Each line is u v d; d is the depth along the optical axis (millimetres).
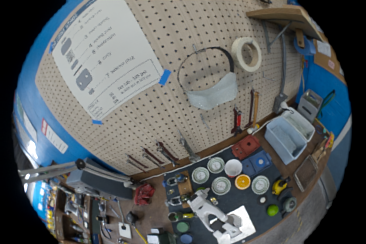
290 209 108
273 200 223
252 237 139
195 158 454
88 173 317
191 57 221
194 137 423
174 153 469
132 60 192
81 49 110
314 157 165
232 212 282
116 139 340
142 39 163
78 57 120
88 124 264
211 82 279
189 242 216
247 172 395
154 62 211
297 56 194
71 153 353
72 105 197
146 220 374
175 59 218
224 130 440
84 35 87
